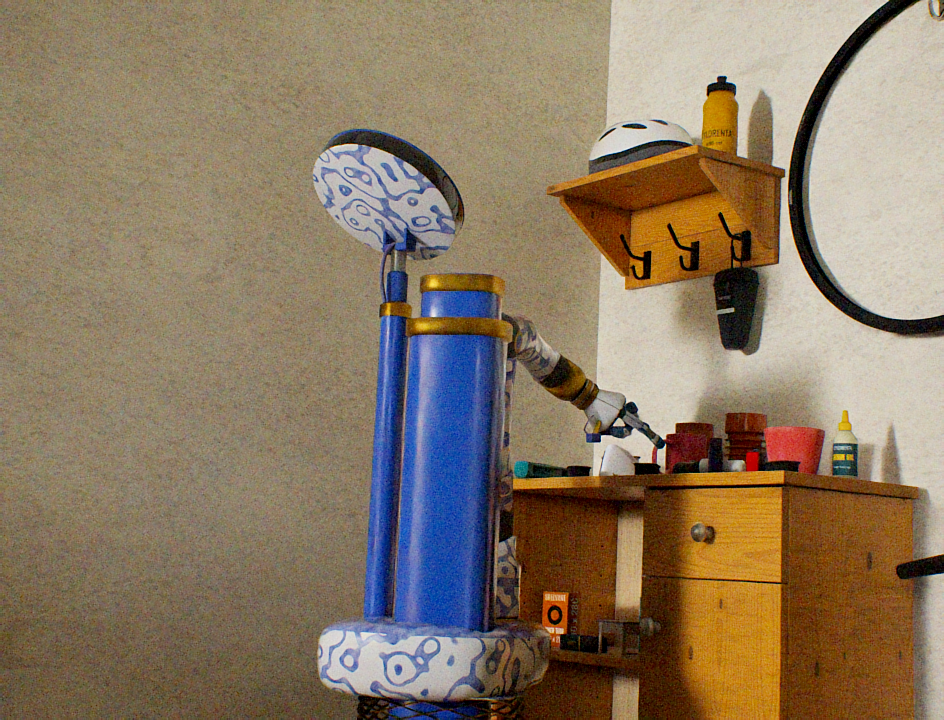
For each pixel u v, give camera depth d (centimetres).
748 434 284.1
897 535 268.3
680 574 268.5
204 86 293.9
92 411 274.7
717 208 320.9
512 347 259.1
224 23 297.7
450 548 241.5
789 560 251.3
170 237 286.8
